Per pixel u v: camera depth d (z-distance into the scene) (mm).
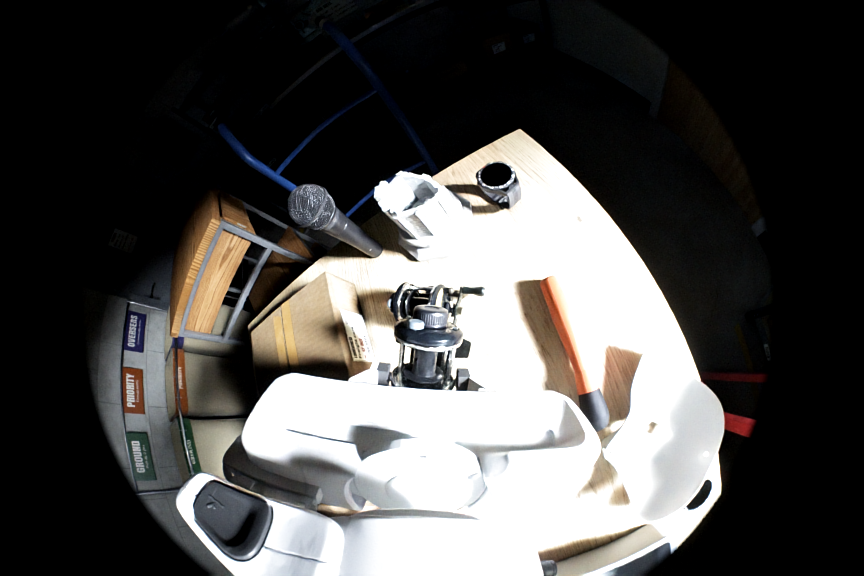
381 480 92
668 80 553
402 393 143
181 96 826
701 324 682
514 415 127
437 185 286
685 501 91
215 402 1038
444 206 273
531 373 253
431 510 60
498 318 282
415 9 767
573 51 1055
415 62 1585
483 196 323
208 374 1075
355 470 85
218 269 673
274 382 134
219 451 887
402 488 90
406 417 122
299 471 82
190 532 554
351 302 346
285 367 317
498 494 84
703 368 637
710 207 696
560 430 112
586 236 256
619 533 150
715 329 634
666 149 846
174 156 1168
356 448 97
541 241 278
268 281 1164
